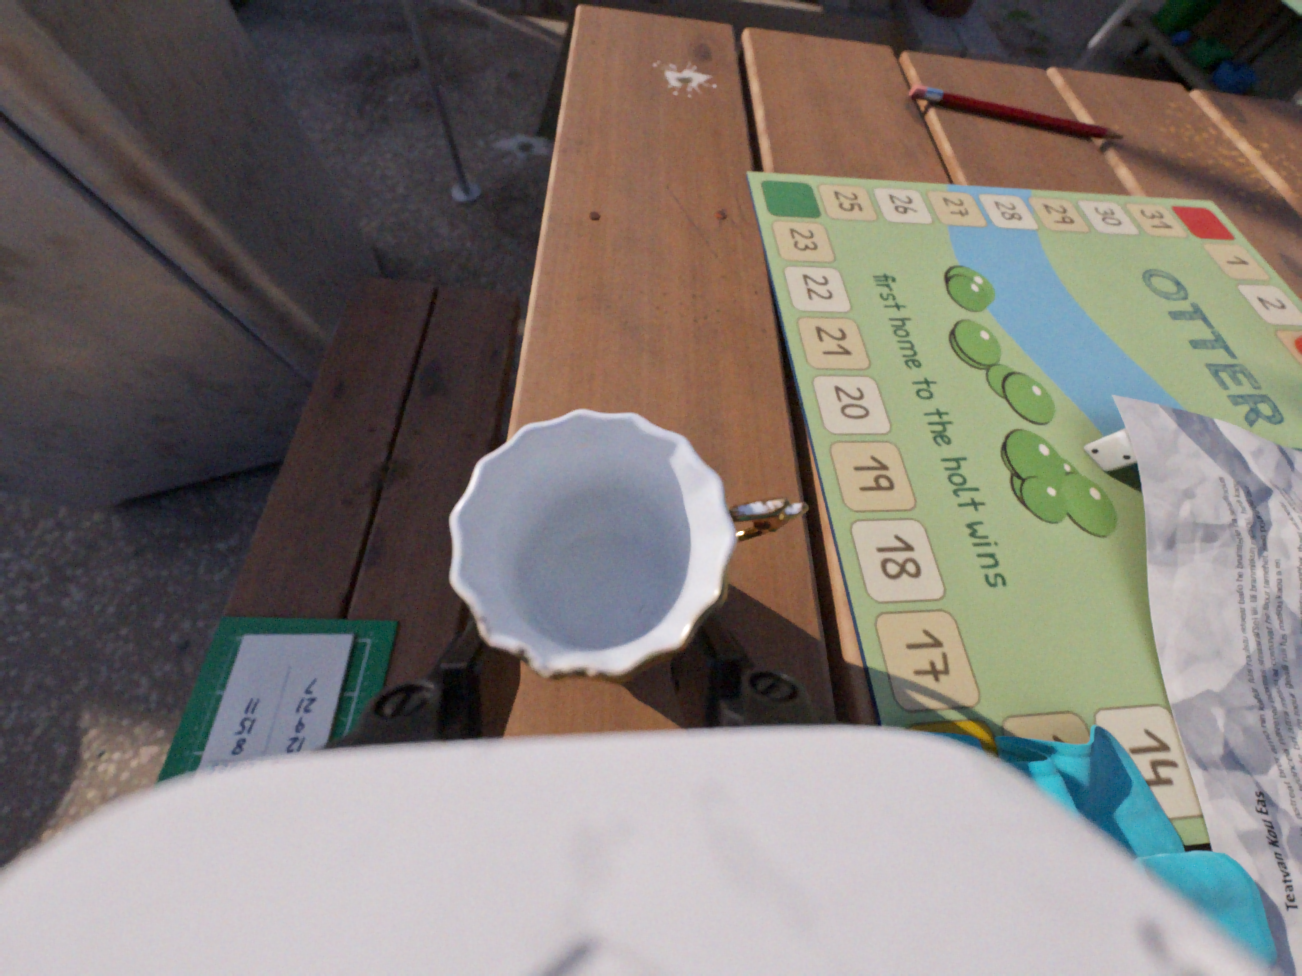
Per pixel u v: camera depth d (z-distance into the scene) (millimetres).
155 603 786
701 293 214
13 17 325
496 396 524
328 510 449
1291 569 161
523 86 1569
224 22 621
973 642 152
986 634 154
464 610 434
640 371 191
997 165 286
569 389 184
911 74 332
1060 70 353
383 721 63
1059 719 144
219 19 605
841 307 214
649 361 194
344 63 1525
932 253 238
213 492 876
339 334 539
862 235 238
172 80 462
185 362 605
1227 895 122
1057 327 223
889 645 149
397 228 1223
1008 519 174
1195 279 250
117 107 394
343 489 460
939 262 235
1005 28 2170
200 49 523
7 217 406
